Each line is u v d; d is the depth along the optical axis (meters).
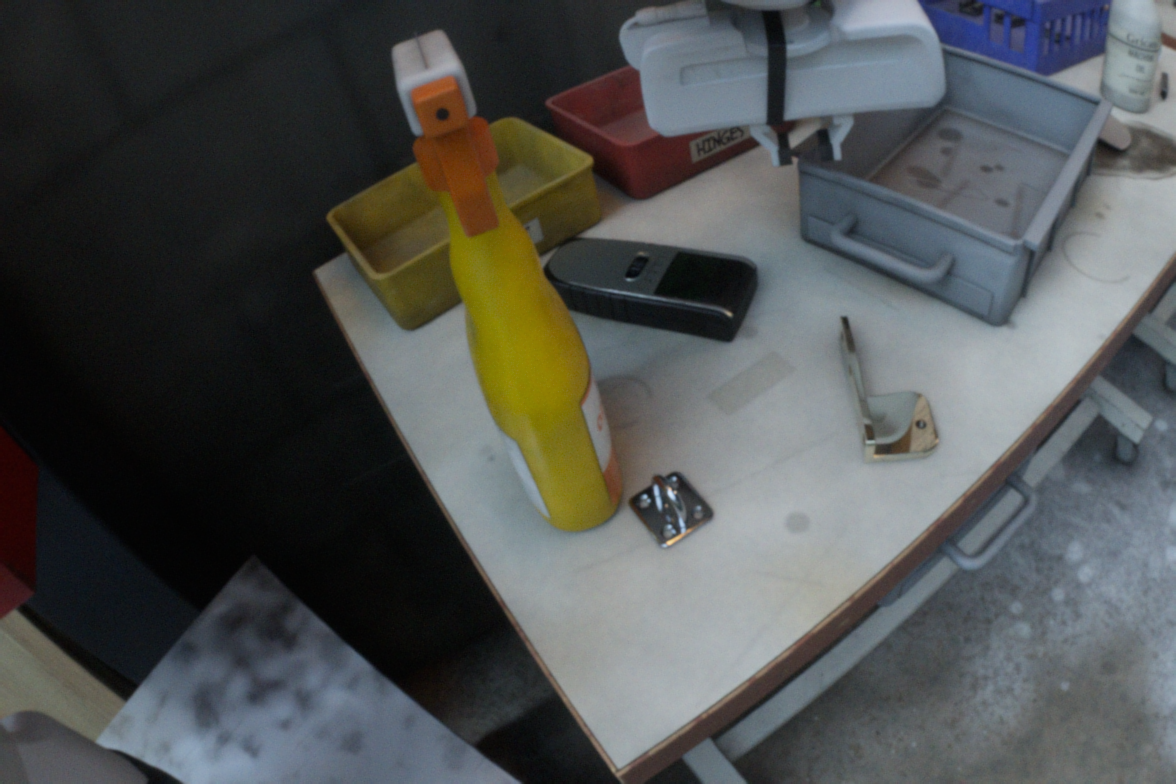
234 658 0.552
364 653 1.095
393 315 0.557
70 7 0.409
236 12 0.507
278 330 0.714
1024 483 0.451
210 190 0.589
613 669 0.352
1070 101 0.533
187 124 0.540
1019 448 0.393
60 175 0.487
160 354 0.645
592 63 0.736
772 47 0.377
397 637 1.117
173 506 0.748
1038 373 0.416
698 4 0.386
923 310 0.474
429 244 0.642
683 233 0.583
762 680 0.341
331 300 0.624
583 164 0.572
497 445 0.469
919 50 0.369
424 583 1.076
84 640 0.590
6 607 0.368
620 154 0.597
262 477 0.803
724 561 0.382
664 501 0.412
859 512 0.383
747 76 0.413
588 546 0.405
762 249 0.550
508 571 0.404
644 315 0.505
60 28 0.414
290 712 0.510
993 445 0.389
